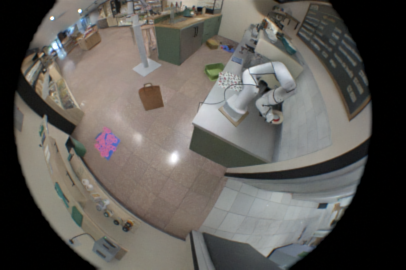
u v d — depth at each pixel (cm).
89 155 124.0
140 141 147.2
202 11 208.8
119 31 353.3
